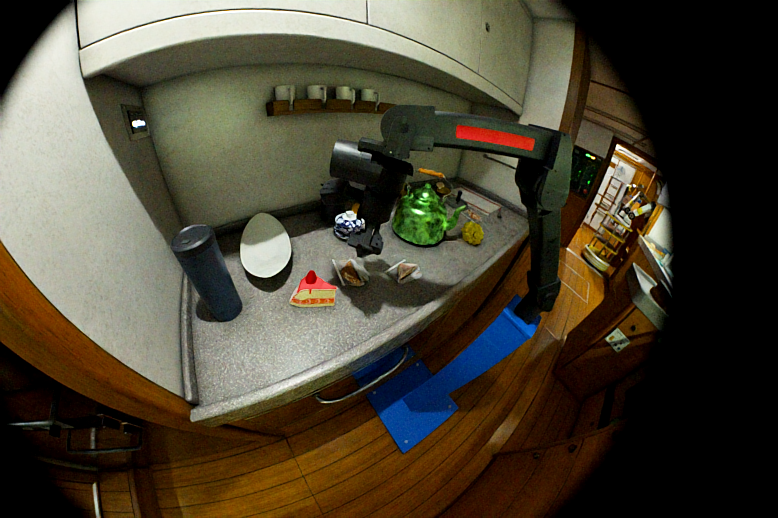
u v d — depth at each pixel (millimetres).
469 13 262
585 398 533
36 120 66
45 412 99
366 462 737
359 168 267
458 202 900
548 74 400
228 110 511
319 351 390
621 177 1452
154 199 430
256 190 717
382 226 746
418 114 199
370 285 524
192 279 348
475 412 837
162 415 206
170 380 261
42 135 80
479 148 199
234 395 315
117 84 226
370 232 332
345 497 597
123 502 300
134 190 323
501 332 395
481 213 848
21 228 67
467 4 241
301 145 688
